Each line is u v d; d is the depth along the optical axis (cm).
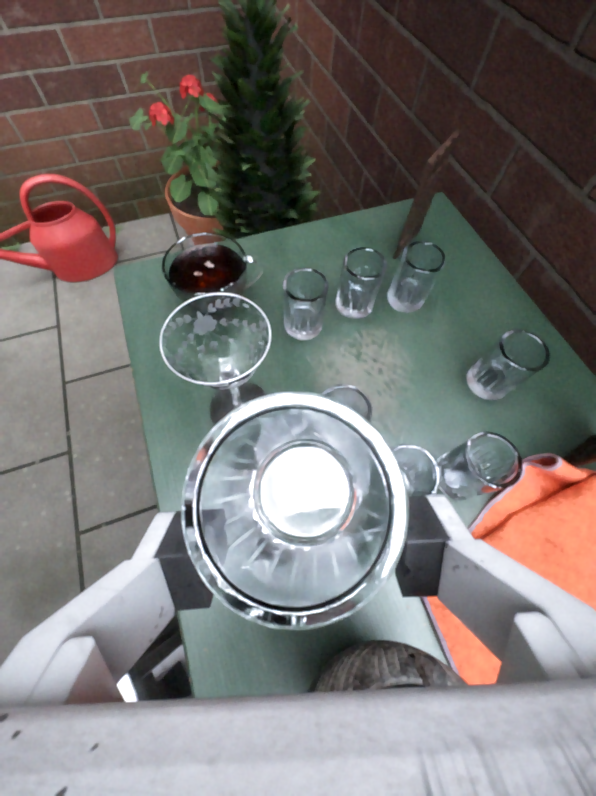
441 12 44.8
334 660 18.8
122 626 6.6
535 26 35.2
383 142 64.6
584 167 34.9
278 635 26.4
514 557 28.2
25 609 75.6
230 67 48.1
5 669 5.2
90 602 6.3
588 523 27.6
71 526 83.1
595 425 34.6
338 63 70.6
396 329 39.1
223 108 54.7
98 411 96.0
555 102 35.6
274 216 66.8
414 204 36.9
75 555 80.4
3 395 97.3
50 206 102.9
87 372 101.2
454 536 7.2
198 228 98.1
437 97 49.6
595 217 35.4
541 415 34.9
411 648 18.0
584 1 30.9
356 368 36.7
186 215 95.4
